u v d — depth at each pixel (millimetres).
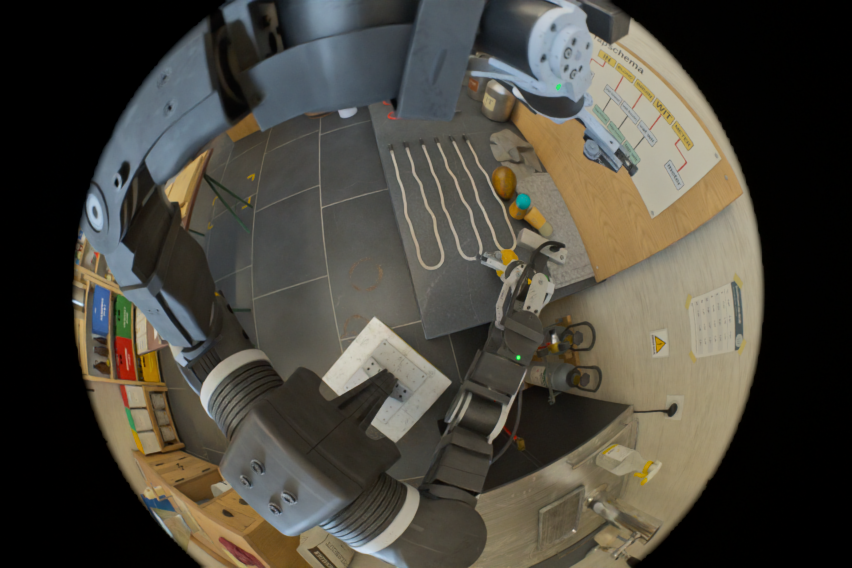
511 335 320
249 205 1485
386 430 807
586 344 762
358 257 1444
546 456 462
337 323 1362
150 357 1055
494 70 74
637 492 265
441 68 56
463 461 226
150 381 937
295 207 1529
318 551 528
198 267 119
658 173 230
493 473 486
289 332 1346
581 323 675
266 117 56
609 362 620
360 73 52
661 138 167
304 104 59
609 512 230
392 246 1458
